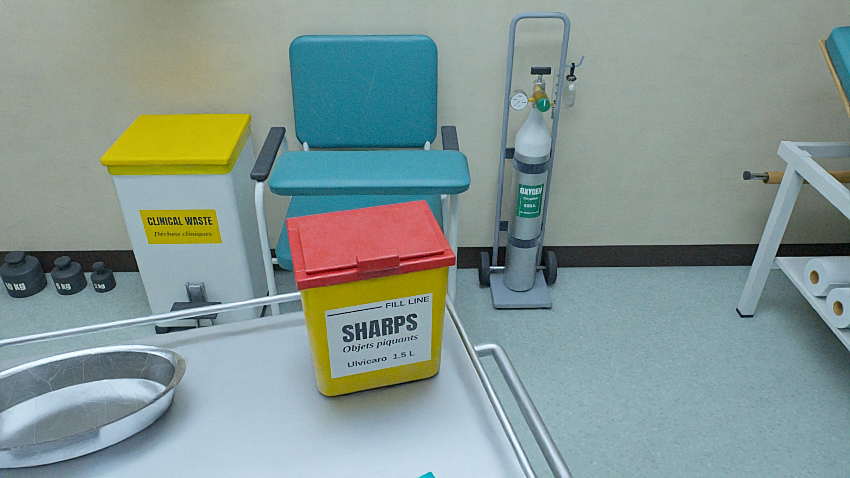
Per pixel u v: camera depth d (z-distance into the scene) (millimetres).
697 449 1710
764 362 1984
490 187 2210
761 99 2048
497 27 1908
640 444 1724
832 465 1667
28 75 1966
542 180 1995
